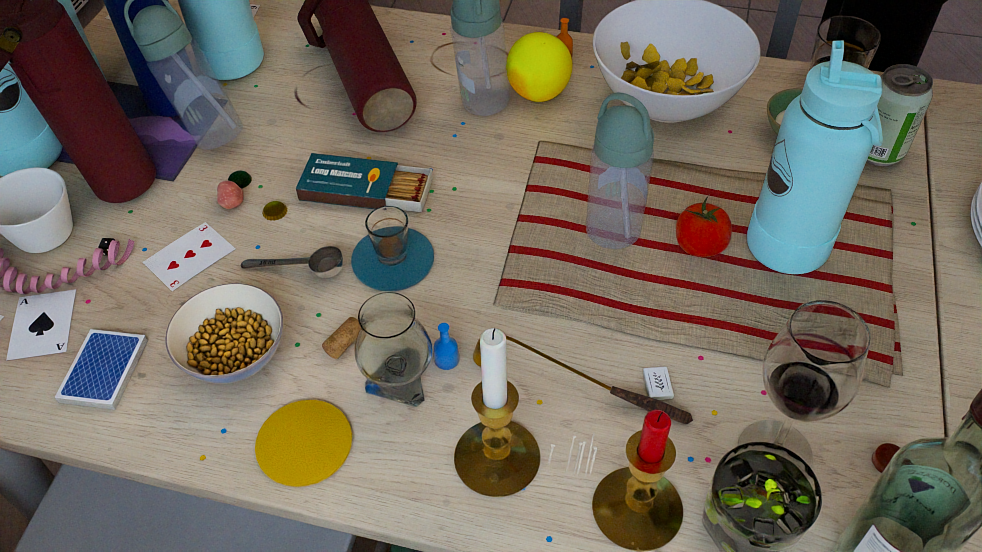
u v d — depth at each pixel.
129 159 1.076
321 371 0.951
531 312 0.990
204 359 0.930
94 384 0.935
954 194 1.087
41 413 0.928
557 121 1.191
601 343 0.963
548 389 0.929
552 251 1.044
